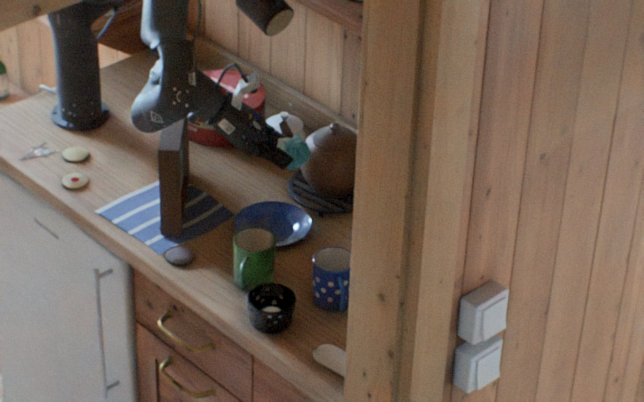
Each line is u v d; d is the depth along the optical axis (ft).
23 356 12.351
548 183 8.208
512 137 7.782
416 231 7.555
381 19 7.095
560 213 8.431
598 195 8.635
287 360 9.549
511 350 8.728
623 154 8.623
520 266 8.387
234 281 10.146
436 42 6.952
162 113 9.693
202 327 10.263
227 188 10.972
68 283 11.299
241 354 10.039
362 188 7.665
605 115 8.309
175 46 9.797
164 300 10.488
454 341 8.267
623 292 9.365
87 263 10.971
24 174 11.048
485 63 7.346
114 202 10.788
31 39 14.227
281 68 11.694
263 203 10.734
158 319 10.645
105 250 10.714
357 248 7.878
